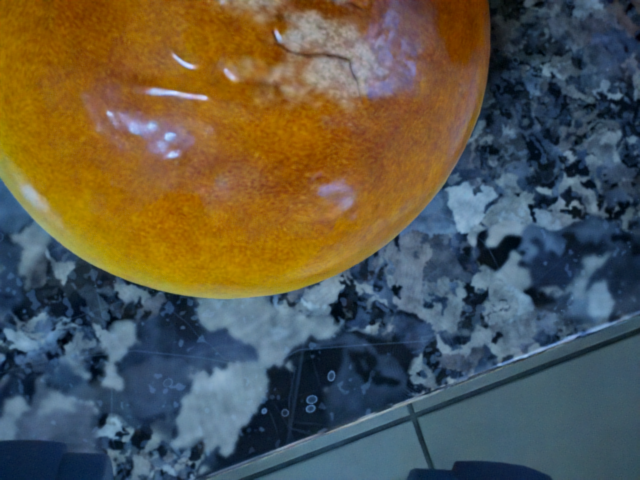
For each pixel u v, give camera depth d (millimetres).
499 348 346
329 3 281
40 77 285
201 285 304
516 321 347
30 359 328
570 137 349
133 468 332
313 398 338
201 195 286
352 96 285
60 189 293
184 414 334
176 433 333
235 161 283
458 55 299
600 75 350
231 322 335
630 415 1281
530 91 347
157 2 278
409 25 289
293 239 295
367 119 288
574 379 1273
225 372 335
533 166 347
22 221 328
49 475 119
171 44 278
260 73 279
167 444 333
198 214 288
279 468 1233
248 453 336
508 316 346
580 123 349
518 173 347
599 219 350
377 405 341
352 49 283
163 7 278
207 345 334
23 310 328
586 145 350
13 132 293
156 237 293
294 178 286
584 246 349
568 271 349
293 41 280
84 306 330
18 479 118
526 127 347
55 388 329
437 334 343
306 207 290
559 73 349
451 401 1257
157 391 333
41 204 300
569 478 1271
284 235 293
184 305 334
